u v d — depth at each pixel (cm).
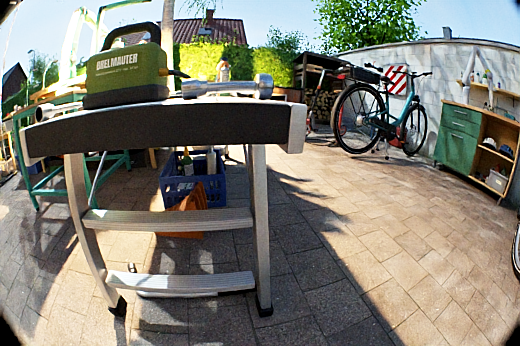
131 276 30.5
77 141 15.0
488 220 59.5
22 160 38.4
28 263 21.4
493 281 21.2
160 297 37.9
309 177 124.6
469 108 103.3
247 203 90.9
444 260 46.0
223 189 83.4
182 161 103.2
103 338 19.1
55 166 95.5
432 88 180.4
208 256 57.0
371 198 99.0
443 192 104.7
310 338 31.2
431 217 76.2
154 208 78.8
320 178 123.9
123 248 51.9
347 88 148.4
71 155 22.6
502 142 81.2
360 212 85.6
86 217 25.0
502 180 69.8
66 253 38.3
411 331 25.1
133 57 21.5
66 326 14.5
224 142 20.1
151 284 30.3
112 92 22.1
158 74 25.3
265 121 20.4
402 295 38.2
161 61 25.7
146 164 124.3
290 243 65.9
